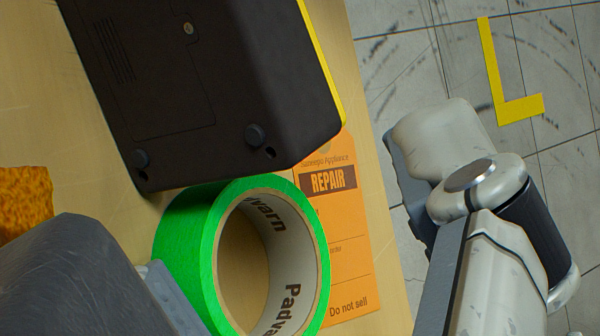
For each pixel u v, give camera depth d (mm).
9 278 55
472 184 123
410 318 744
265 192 585
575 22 2906
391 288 729
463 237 115
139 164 545
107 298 59
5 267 58
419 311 106
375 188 719
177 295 169
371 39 2207
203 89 502
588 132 2934
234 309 616
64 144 527
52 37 521
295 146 498
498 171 123
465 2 2485
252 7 478
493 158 127
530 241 124
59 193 524
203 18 480
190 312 170
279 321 619
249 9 476
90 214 539
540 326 113
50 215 440
